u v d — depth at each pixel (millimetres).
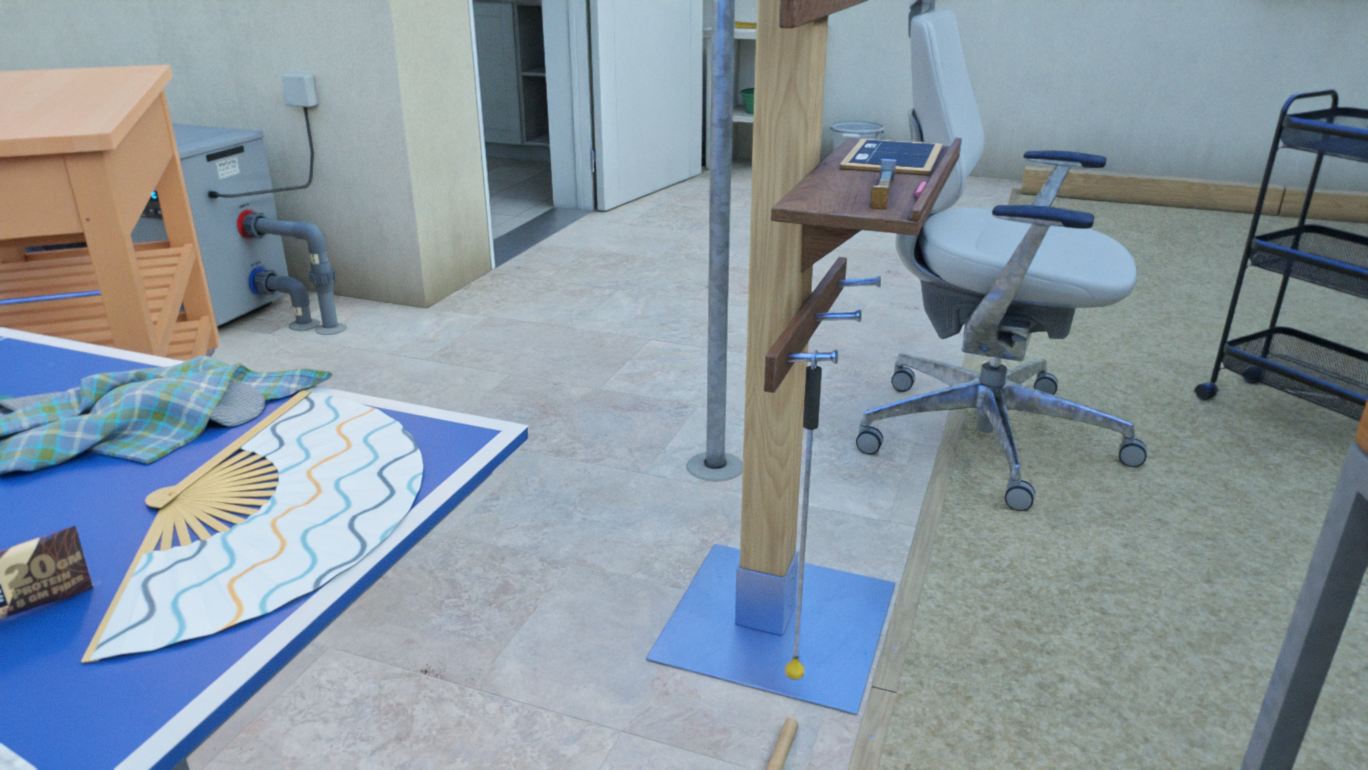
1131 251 4091
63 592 778
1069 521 2255
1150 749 1635
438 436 1034
